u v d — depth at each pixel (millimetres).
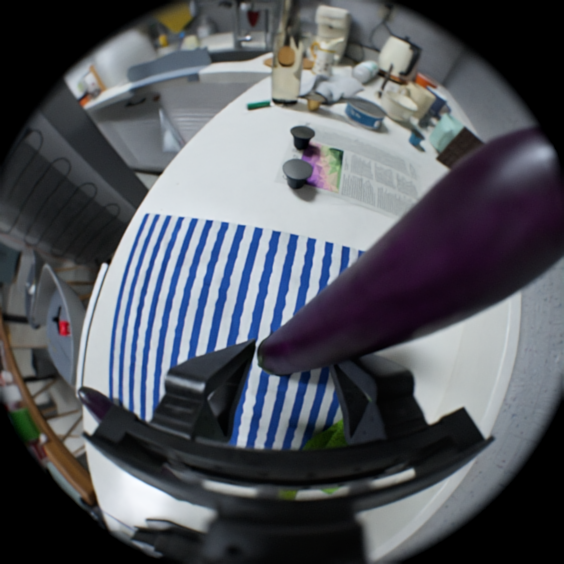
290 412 183
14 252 757
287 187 234
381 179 245
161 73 346
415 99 252
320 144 253
